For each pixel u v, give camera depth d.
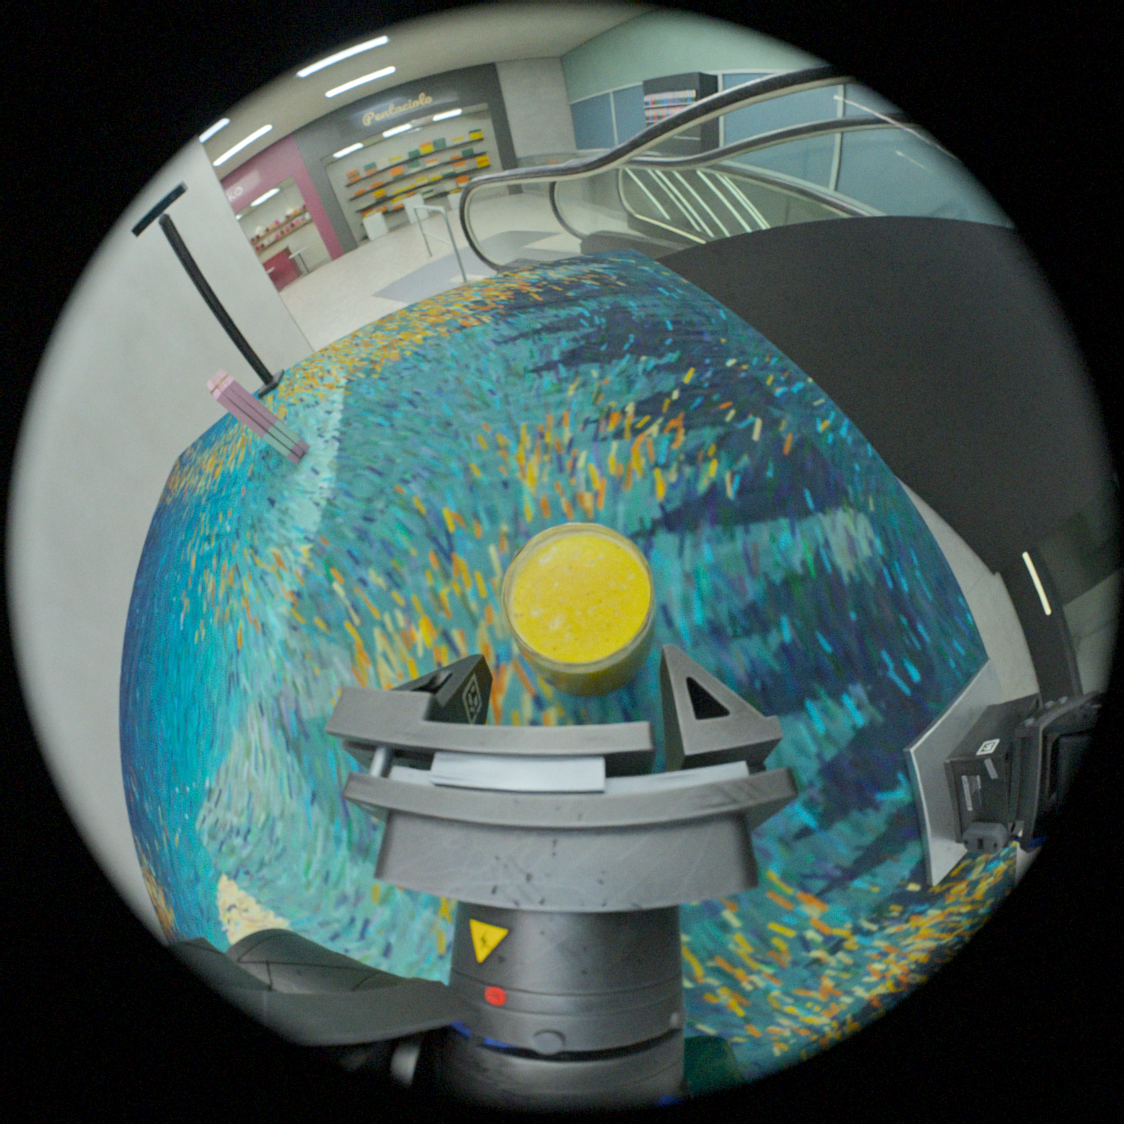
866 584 0.235
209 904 0.130
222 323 0.371
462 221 1.930
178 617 0.316
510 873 0.052
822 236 0.719
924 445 0.965
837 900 0.127
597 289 0.490
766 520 0.273
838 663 0.214
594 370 0.382
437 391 0.404
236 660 0.276
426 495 0.329
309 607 0.292
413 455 0.357
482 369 0.412
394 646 0.265
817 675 0.213
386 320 0.560
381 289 2.965
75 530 0.283
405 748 0.077
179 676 0.274
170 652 0.293
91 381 0.277
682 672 0.116
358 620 0.279
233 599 0.312
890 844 0.136
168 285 0.505
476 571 0.286
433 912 0.166
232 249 0.857
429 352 0.457
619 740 0.073
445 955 0.146
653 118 2.299
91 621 0.309
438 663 0.256
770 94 0.329
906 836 0.133
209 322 0.824
